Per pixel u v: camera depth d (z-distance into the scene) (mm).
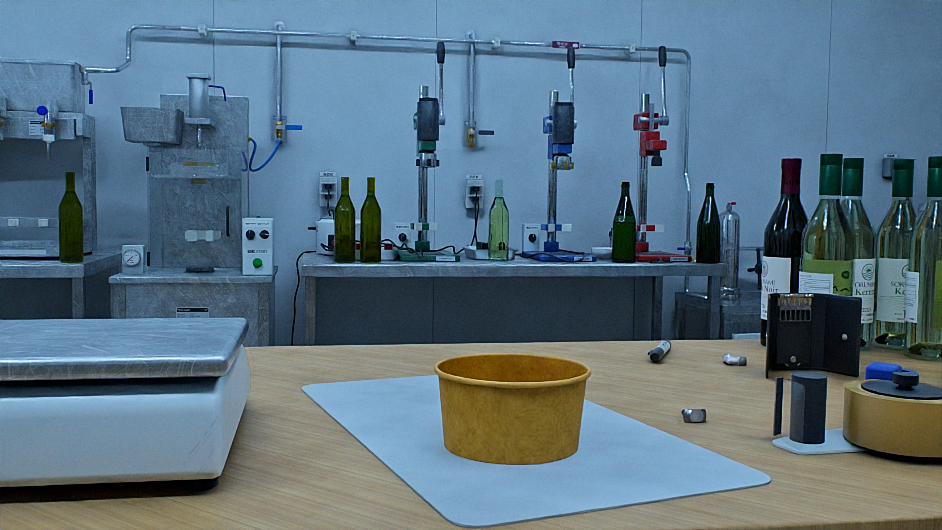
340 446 837
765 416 976
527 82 3907
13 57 3543
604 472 762
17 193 3581
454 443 805
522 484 727
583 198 3987
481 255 3398
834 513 673
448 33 3833
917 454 799
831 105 4162
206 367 683
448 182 3877
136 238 3671
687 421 946
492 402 773
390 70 3801
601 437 874
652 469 772
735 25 4054
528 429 774
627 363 1282
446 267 3176
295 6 3716
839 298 1219
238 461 785
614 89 3977
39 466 667
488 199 3913
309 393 1052
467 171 3888
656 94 4012
